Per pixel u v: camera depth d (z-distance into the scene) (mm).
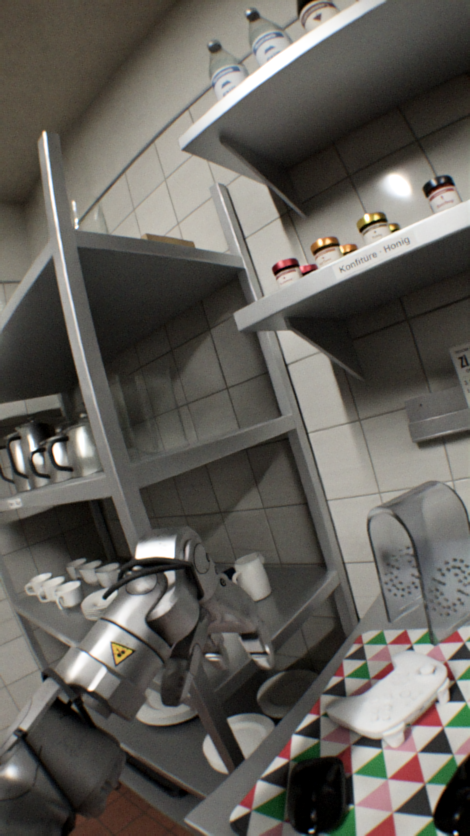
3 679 1040
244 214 827
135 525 476
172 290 808
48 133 495
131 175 1043
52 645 1220
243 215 829
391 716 338
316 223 727
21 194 1491
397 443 705
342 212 689
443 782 249
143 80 955
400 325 665
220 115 519
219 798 313
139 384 1156
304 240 751
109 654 224
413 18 353
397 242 407
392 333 677
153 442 1159
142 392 1152
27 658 1134
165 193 967
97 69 992
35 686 1113
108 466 481
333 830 236
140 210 1039
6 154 1211
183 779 622
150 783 920
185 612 272
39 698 187
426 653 471
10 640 1114
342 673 498
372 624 605
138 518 482
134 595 262
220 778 611
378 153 618
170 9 832
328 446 799
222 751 467
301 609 674
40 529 1332
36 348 859
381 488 739
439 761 279
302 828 238
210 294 909
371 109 568
